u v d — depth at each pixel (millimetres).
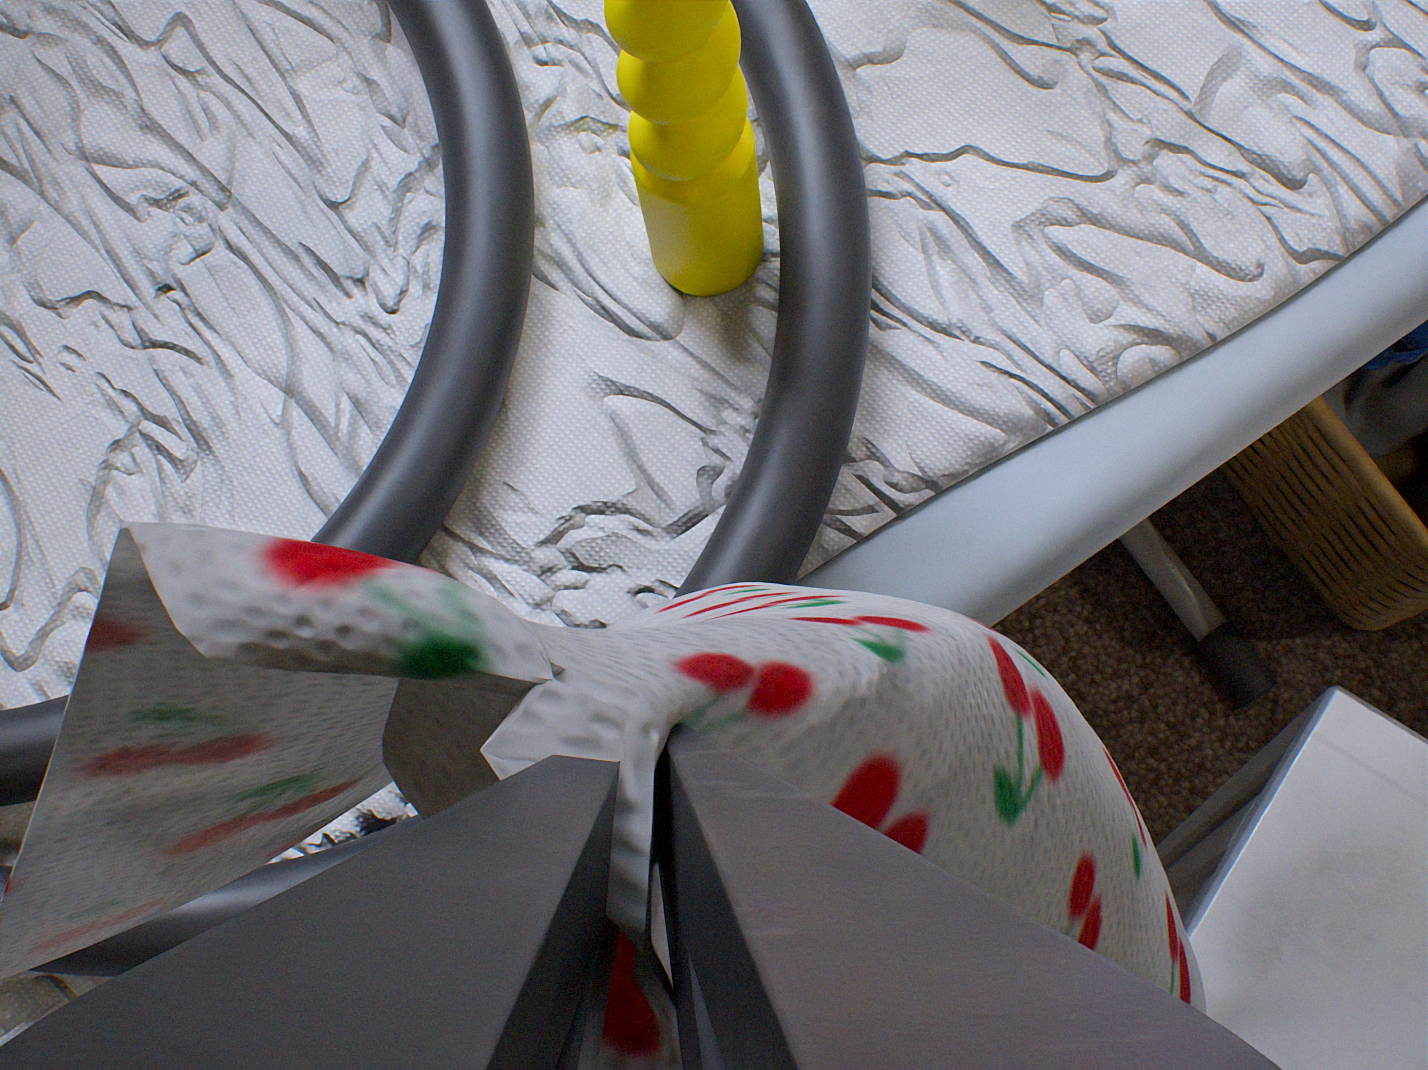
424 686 164
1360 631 1292
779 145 419
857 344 407
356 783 249
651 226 403
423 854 113
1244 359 419
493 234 413
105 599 162
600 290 428
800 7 426
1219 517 1314
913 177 431
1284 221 425
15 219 438
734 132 367
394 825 389
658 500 415
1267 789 466
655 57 333
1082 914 244
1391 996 449
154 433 424
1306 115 430
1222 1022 449
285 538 142
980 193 429
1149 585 1305
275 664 137
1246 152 429
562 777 129
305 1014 91
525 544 414
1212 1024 91
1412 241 424
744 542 394
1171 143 430
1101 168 429
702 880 120
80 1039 87
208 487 421
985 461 415
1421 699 1279
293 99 442
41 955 264
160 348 429
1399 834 458
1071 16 439
